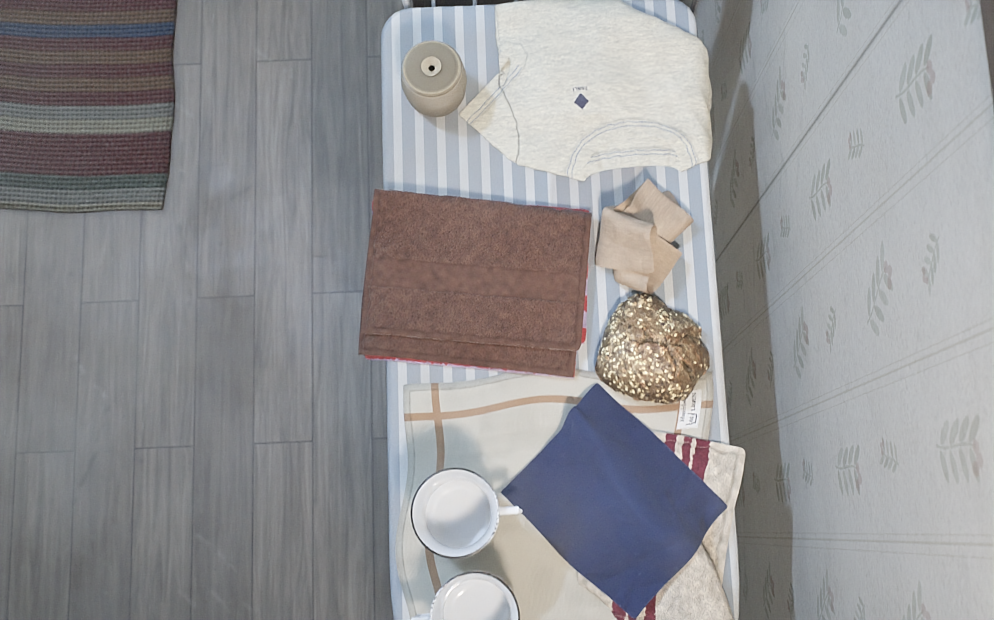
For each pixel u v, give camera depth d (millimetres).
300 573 1974
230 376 2046
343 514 1994
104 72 2162
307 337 2060
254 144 2137
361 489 2003
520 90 1235
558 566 1136
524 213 1194
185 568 1977
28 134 2139
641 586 1115
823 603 1122
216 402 2037
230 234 2101
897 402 877
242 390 2041
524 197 1217
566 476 1146
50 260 2094
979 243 711
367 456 2015
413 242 1191
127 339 2062
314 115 2148
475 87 1243
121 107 2146
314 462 2013
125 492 2005
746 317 1440
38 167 2122
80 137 2137
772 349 1301
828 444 1080
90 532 1991
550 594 1131
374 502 1998
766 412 1346
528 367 1169
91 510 1999
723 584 1132
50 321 2070
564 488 1144
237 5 2196
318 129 2142
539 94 1227
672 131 1225
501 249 1189
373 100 2154
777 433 1293
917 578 848
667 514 1105
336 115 2148
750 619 1494
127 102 2147
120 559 1981
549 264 1184
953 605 779
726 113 1518
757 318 1375
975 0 702
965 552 754
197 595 1968
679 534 1096
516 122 1231
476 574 1036
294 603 1964
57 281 2086
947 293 767
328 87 2160
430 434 1164
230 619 1959
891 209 873
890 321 886
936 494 802
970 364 733
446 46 1181
